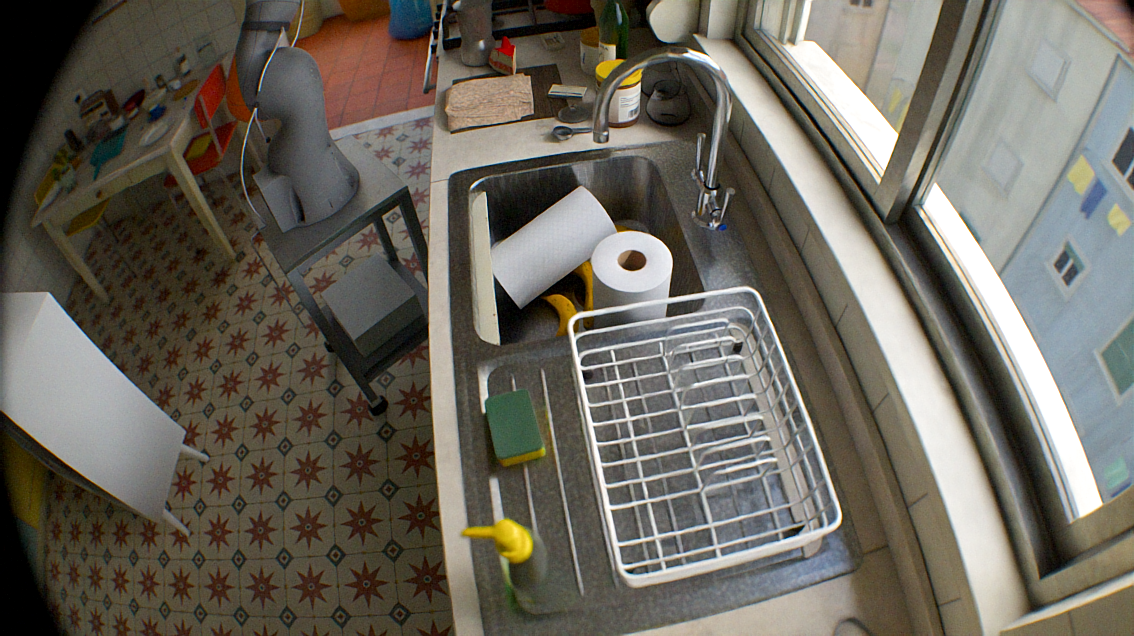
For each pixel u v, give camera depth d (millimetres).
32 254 1745
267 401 1816
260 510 1594
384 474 1689
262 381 1861
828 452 777
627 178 1159
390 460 1715
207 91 1724
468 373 847
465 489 750
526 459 772
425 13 3110
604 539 720
